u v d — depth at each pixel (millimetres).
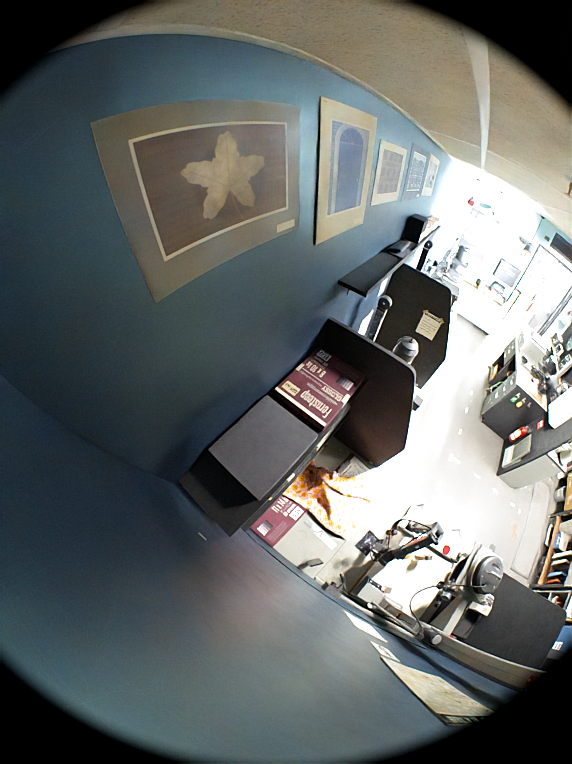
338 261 703
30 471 137
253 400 812
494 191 2004
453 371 2932
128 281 267
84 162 122
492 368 2817
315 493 1282
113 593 115
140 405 413
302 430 754
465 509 1828
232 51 97
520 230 2075
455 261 1737
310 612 443
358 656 258
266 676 116
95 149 120
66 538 123
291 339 770
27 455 147
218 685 76
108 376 321
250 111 200
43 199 113
